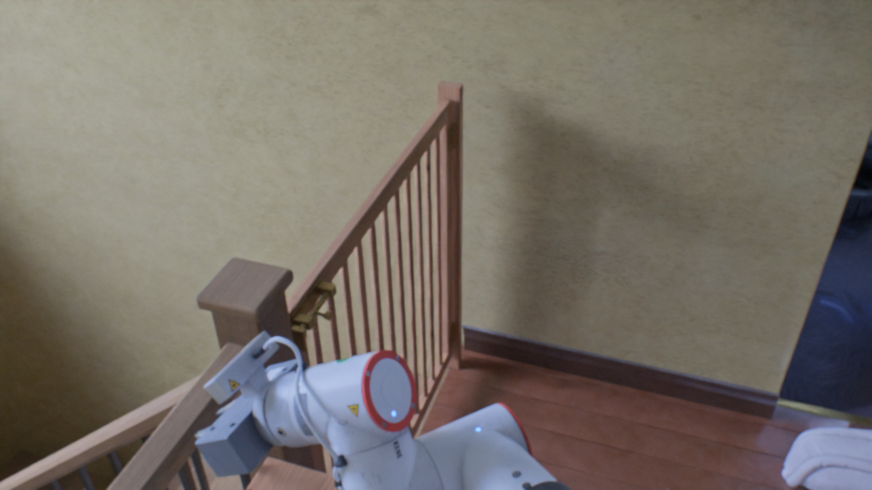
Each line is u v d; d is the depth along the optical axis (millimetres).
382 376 734
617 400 2275
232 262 1120
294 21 2011
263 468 1166
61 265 2956
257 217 2460
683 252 2014
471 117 1997
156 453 946
